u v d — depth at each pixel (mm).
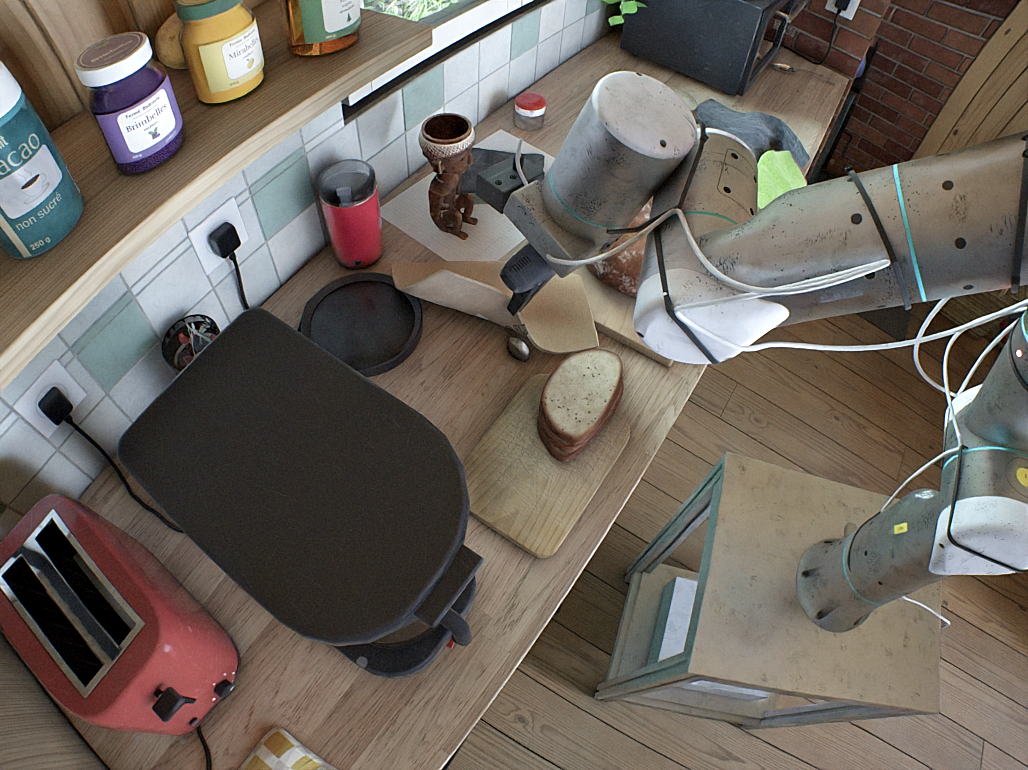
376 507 412
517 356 877
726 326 453
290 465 425
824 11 1352
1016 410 463
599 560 1644
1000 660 1461
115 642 465
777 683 775
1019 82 1803
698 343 478
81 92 465
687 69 1295
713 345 482
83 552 504
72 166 426
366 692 634
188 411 443
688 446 1838
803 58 1480
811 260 392
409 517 410
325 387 460
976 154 310
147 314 711
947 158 326
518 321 842
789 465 1814
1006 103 1868
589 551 736
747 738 1378
